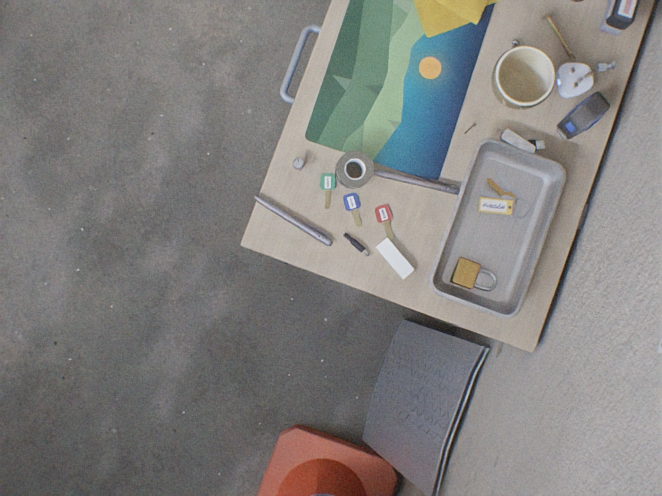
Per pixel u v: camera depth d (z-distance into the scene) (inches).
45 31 91.60
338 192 56.27
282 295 90.50
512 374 61.35
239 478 89.55
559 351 52.33
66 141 91.05
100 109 91.25
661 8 56.81
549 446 47.72
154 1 91.86
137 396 89.85
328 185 56.20
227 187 90.98
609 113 56.70
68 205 90.73
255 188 91.00
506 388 61.57
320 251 56.08
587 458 41.52
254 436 89.77
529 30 56.91
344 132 56.38
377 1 56.82
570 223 56.32
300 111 56.50
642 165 49.33
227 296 90.44
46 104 91.22
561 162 56.51
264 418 89.87
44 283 90.32
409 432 77.99
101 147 91.06
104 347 90.06
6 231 90.54
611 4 55.11
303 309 90.45
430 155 56.36
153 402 89.84
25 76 91.35
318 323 90.39
